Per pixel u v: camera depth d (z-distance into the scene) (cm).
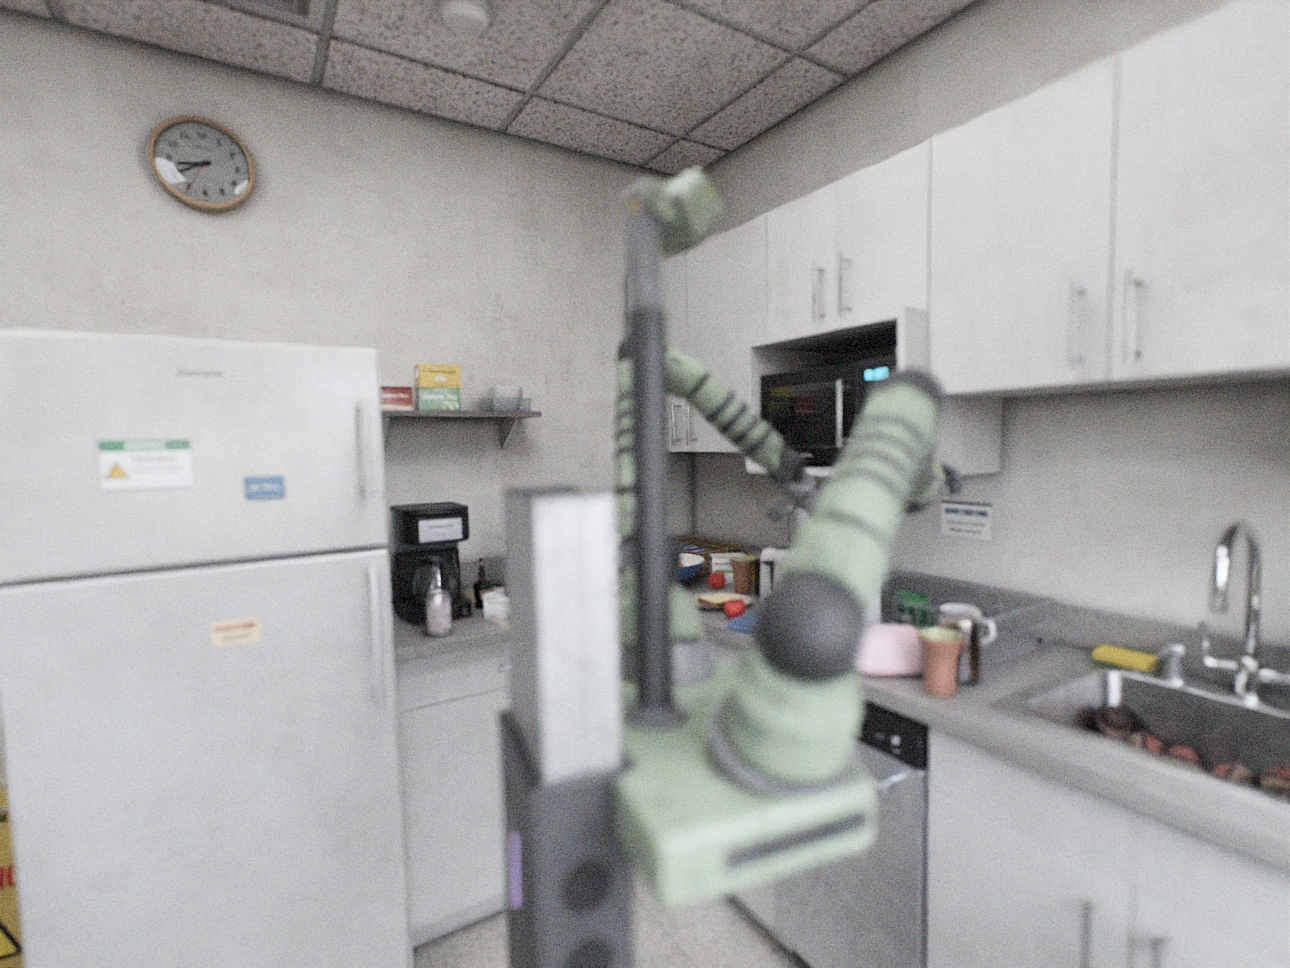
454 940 185.2
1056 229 127.1
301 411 142.5
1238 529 115.8
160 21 171.0
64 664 123.0
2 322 116.7
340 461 147.2
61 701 123.1
